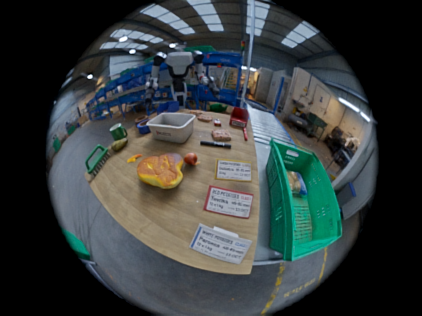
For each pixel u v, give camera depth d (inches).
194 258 5.89
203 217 8.94
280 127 47.55
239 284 14.97
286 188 11.19
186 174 12.60
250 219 8.86
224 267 5.33
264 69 164.15
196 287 14.10
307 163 20.17
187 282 15.45
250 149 17.31
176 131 14.99
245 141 19.04
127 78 64.76
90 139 71.29
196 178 12.29
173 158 12.25
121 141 14.40
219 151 16.28
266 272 17.18
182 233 7.55
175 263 20.89
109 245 15.91
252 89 292.77
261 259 9.46
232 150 16.70
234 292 12.07
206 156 15.24
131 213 7.85
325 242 4.23
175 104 27.44
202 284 15.41
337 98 50.56
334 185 30.24
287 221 8.54
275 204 14.43
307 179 18.64
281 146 20.68
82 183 30.25
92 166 9.12
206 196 9.97
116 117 119.81
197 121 24.12
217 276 18.37
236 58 45.95
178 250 6.27
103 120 121.04
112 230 22.08
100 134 79.07
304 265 12.55
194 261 5.67
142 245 22.90
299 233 11.05
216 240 6.72
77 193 22.86
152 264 18.21
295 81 80.54
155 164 10.74
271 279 13.76
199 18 72.76
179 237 7.22
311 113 93.29
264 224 14.17
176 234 7.39
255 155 16.22
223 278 17.65
